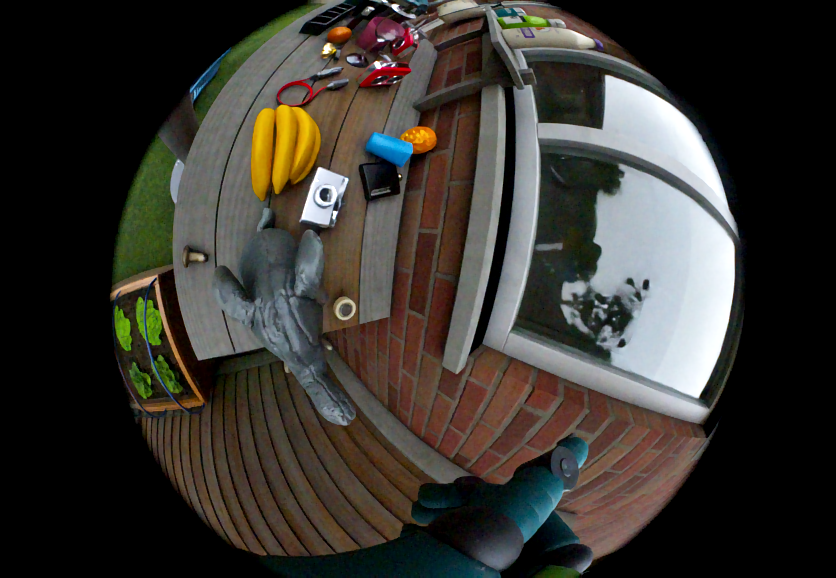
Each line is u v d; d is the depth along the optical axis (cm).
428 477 40.5
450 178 33.9
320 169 20.8
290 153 14.0
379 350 63.2
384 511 24.2
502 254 35.8
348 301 35.3
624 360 78.9
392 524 19.7
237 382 48.4
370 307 45.7
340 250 34.3
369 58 12.2
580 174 92.6
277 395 56.7
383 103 24.5
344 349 91.7
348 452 44.6
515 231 34.1
